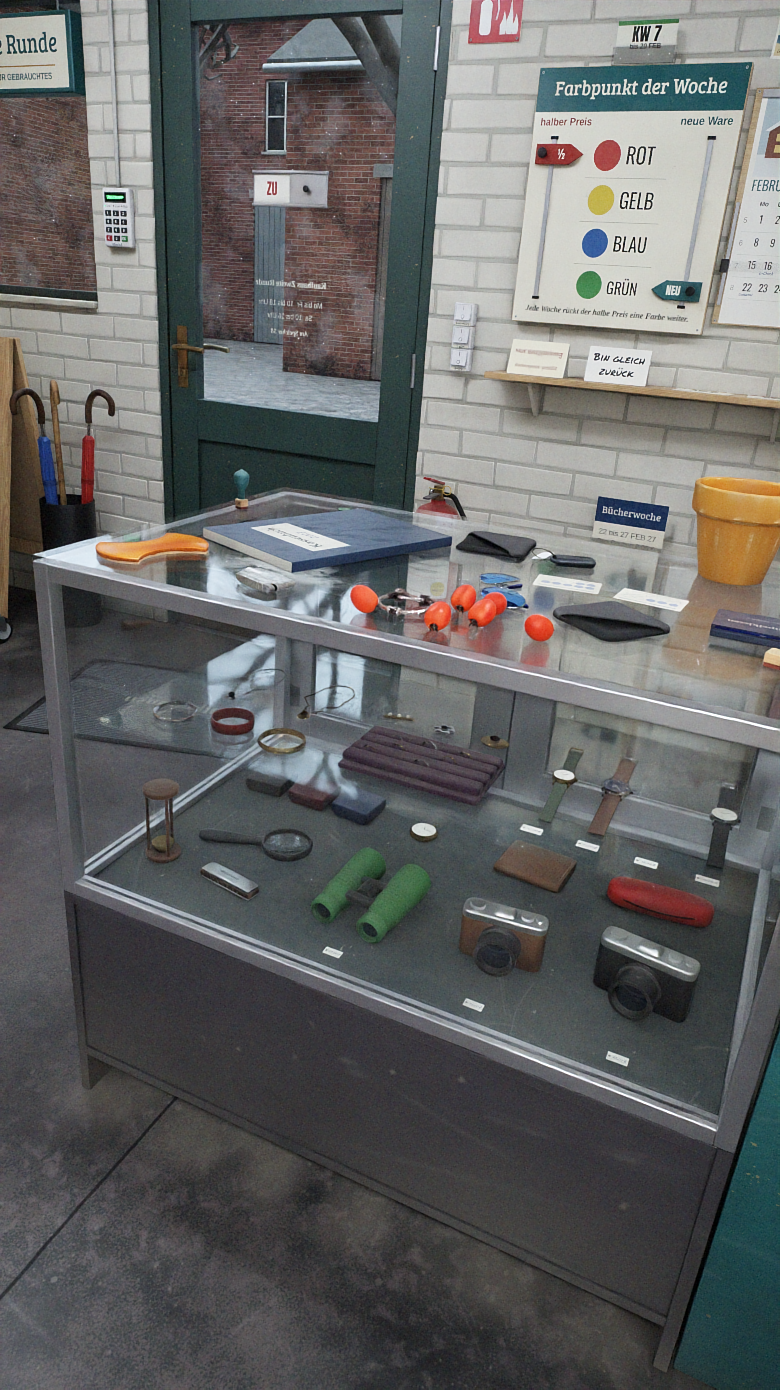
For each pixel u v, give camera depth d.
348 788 1.692
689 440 2.591
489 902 1.272
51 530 3.387
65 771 1.279
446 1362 1.172
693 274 2.414
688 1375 1.177
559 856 1.496
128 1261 1.264
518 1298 1.254
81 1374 1.130
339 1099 1.273
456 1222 1.251
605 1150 1.099
